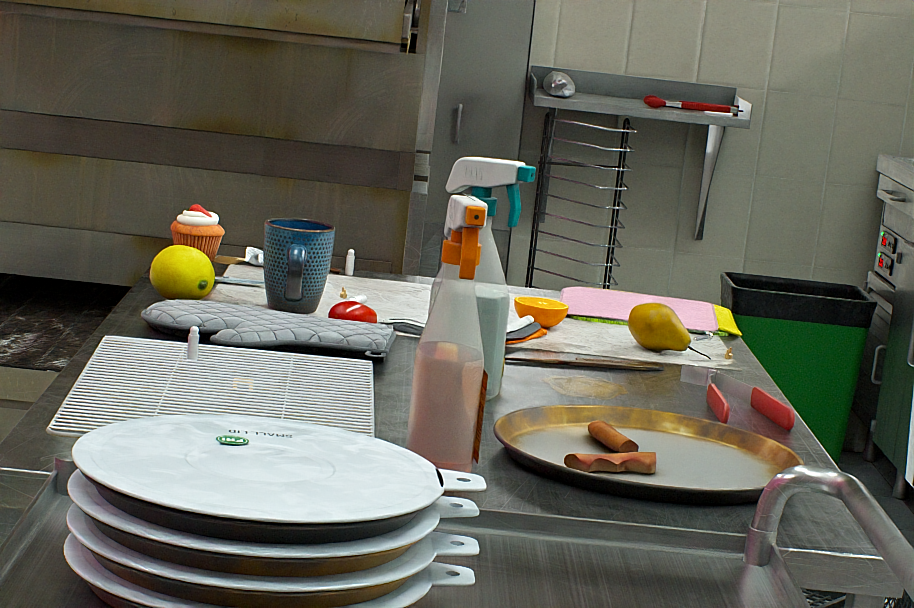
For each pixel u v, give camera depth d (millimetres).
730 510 1851
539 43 5783
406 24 3406
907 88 5818
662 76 5805
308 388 2147
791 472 1641
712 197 5872
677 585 1580
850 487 1595
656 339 2526
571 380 2327
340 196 3924
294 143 3903
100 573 1390
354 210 3930
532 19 5756
